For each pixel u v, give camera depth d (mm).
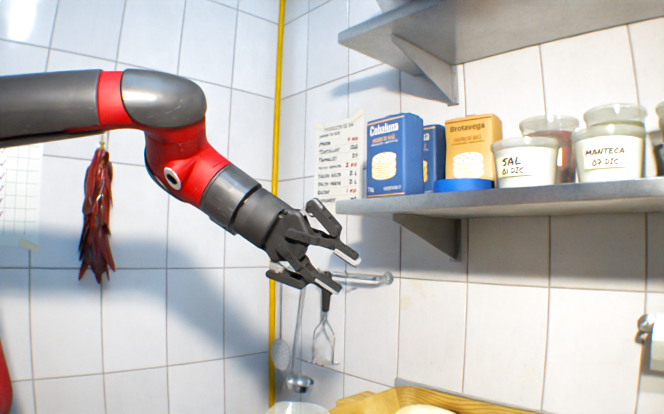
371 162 960
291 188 1517
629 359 728
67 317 1087
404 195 810
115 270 1099
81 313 1114
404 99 1177
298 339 1449
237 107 1480
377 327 1205
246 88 1505
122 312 1194
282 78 1595
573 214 819
